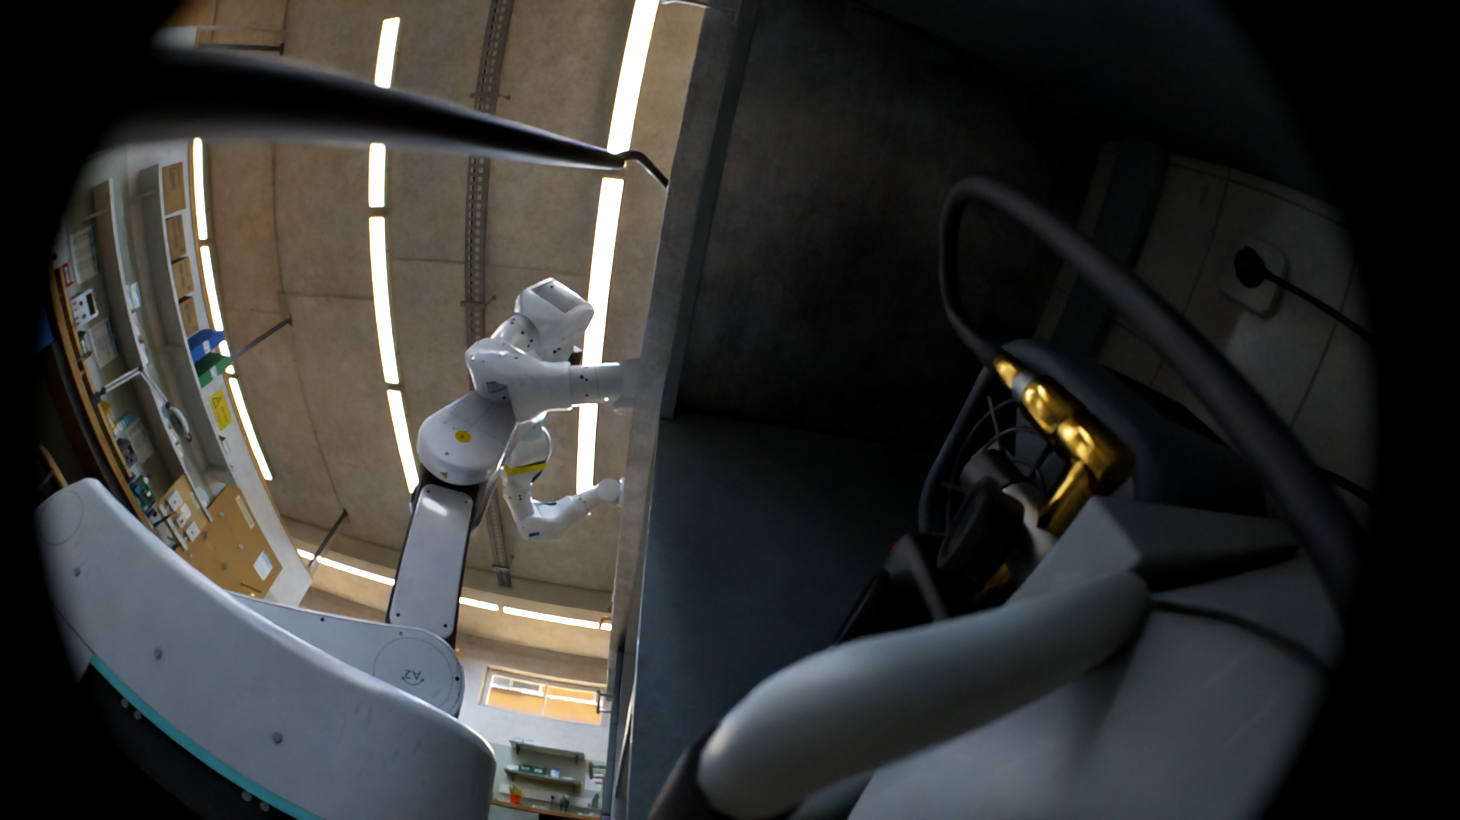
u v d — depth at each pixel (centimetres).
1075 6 17.9
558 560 386.6
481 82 181.1
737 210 52.6
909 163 48.6
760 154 48.6
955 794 7.7
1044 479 23.8
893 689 5.2
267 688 20.1
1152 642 6.4
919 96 43.4
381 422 299.8
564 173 216.0
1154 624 6.7
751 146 48.0
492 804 285.4
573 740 405.7
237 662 19.5
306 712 21.2
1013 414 29.7
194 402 150.5
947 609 18.7
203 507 153.9
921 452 72.3
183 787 9.5
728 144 44.9
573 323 96.2
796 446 65.9
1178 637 5.8
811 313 60.5
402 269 237.2
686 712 31.2
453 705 41.1
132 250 87.7
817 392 67.5
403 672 40.4
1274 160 14.0
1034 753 6.8
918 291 58.6
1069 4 18.2
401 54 161.9
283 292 229.9
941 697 5.2
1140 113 27.8
